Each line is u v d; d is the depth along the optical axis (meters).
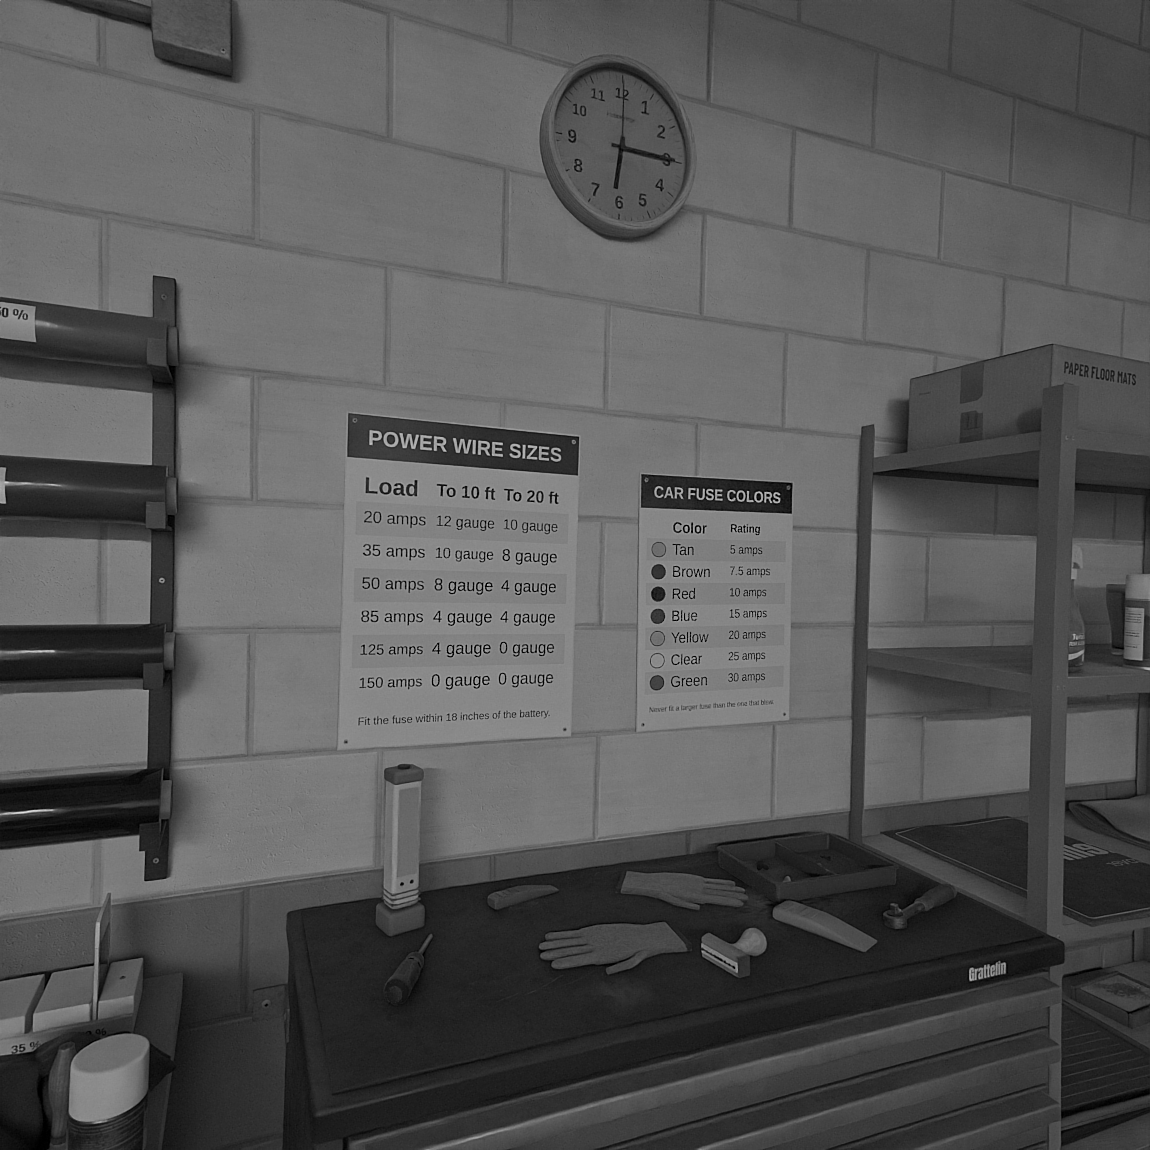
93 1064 0.725
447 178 1.376
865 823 1.769
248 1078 1.292
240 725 1.271
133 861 1.220
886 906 1.347
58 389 1.167
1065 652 1.335
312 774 1.315
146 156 1.204
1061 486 1.321
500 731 1.432
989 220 1.862
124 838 1.214
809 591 1.695
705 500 1.585
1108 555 2.050
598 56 1.428
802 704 1.696
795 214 1.655
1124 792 2.094
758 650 1.643
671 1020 1.001
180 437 1.228
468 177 1.390
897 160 1.753
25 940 1.171
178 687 1.236
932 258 1.800
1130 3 2.013
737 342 1.610
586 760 1.505
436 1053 0.918
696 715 1.589
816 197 1.674
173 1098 1.251
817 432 1.692
